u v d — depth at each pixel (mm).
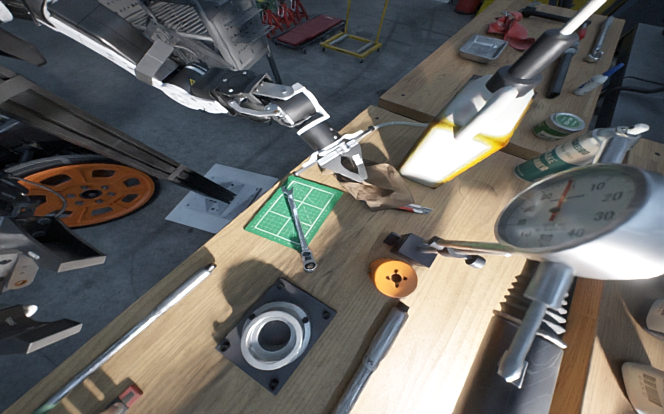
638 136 294
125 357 290
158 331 305
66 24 252
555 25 815
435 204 416
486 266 358
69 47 2141
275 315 284
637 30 805
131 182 1353
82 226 1046
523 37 720
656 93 608
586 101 585
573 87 616
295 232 380
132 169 1050
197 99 323
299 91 276
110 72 1940
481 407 194
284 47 2207
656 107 577
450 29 2465
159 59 311
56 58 2039
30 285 1045
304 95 280
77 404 266
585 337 279
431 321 317
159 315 305
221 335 304
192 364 287
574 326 297
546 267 76
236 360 283
